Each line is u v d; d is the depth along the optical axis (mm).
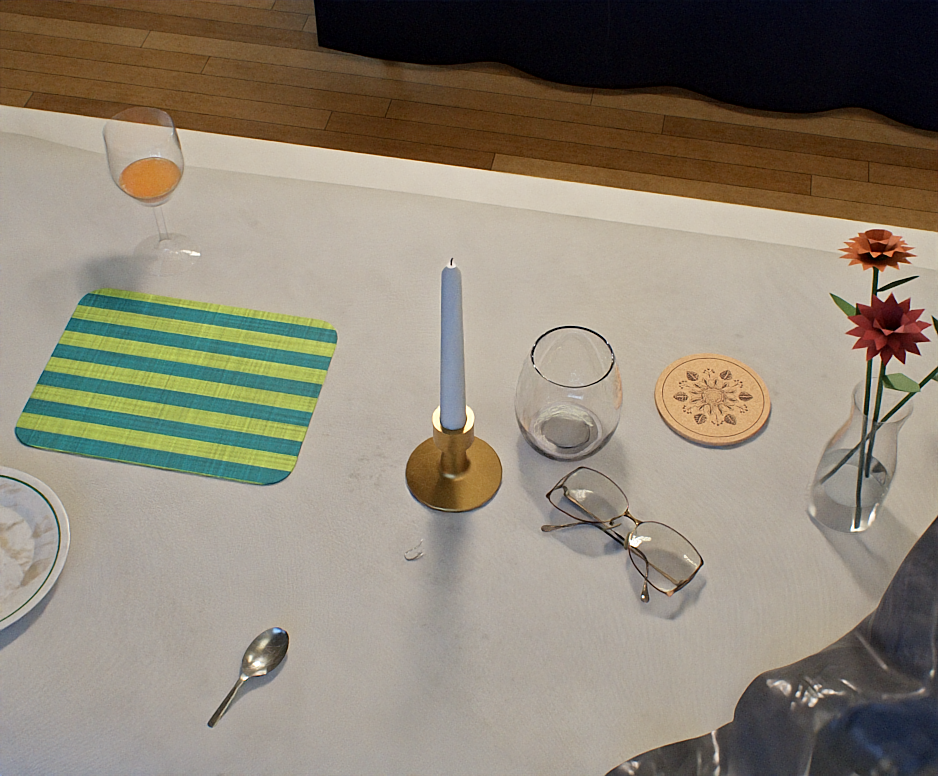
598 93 2617
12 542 1080
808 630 1046
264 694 1002
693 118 2573
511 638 1039
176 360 1208
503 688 1011
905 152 2519
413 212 1325
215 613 1049
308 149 1394
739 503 1121
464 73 2651
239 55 2680
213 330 1231
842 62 2444
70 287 1266
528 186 1363
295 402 1179
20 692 998
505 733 986
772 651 1035
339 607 1054
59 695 997
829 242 1317
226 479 1130
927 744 964
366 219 1317
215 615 1048
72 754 969
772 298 1260
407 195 1349
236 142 1400
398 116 2567
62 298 1257
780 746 947
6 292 1258
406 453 1149
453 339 992
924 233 1327
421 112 2575
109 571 1072
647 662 1027
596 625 1047
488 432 1164
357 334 1233
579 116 2573
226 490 1123
